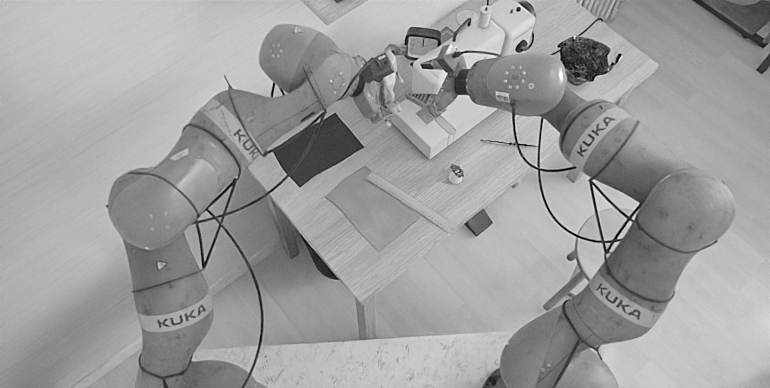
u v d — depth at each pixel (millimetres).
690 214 1013
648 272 1078
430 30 1955
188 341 1144
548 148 1883
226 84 1654
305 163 1875
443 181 1838
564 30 2095
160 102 1539
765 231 2556
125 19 1300
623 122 1143
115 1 1253
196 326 1145
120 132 1521
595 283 1170
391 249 1741
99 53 1317
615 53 2045
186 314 1129
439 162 1868
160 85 1498
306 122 1943
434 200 1809
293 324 2415
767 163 2703
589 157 1159
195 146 1078
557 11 2134
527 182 2683
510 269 2502
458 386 1606
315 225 1780
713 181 1048
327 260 1730
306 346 1661
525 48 1769
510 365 1241
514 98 1254
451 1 2115
